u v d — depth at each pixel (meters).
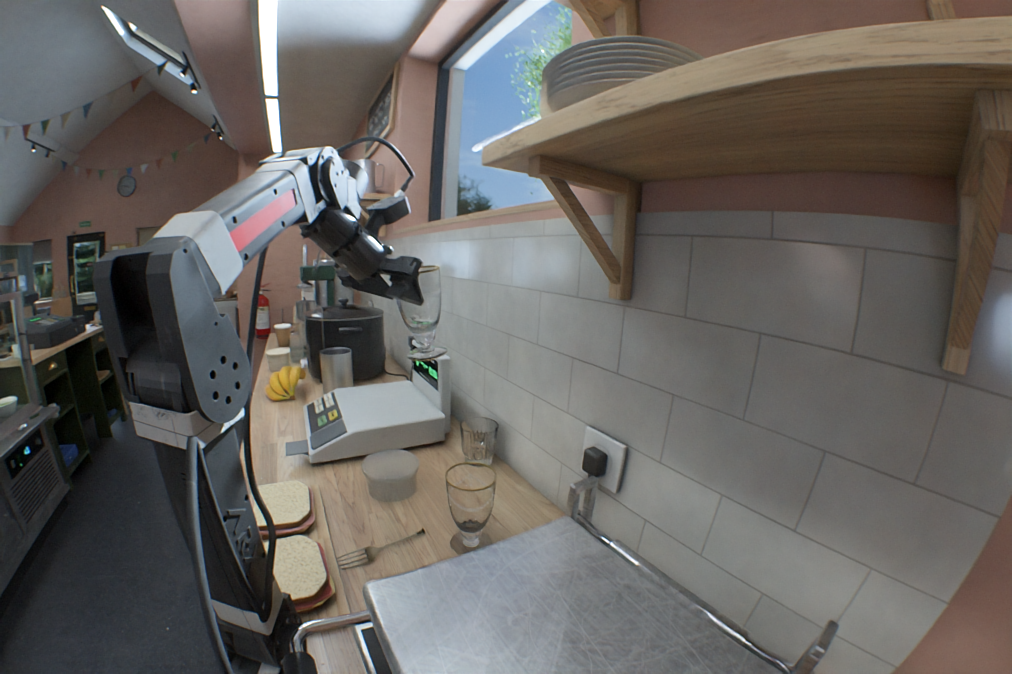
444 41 1.264
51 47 1.585
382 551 0.529
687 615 0.254
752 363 0.356
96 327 1.916
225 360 0.202
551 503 0.689
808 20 0.229
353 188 0.396
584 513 0.446
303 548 0.451
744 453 0.365
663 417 0.465
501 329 0.806
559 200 0.418
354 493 0.673
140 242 5.114
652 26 0.400
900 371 0.221
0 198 2.413
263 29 0.973
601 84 0.270
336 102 1.921
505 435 0.827
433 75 1.466
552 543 0.359
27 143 2.288
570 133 0.302
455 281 0.995
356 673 0.313
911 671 0.149
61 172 3.616
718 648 0.214
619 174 0.435
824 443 0.285
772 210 0.325
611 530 0.554
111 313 0.155
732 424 0.379
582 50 0.270
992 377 0.142
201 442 0.179
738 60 0.163
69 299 1.837
